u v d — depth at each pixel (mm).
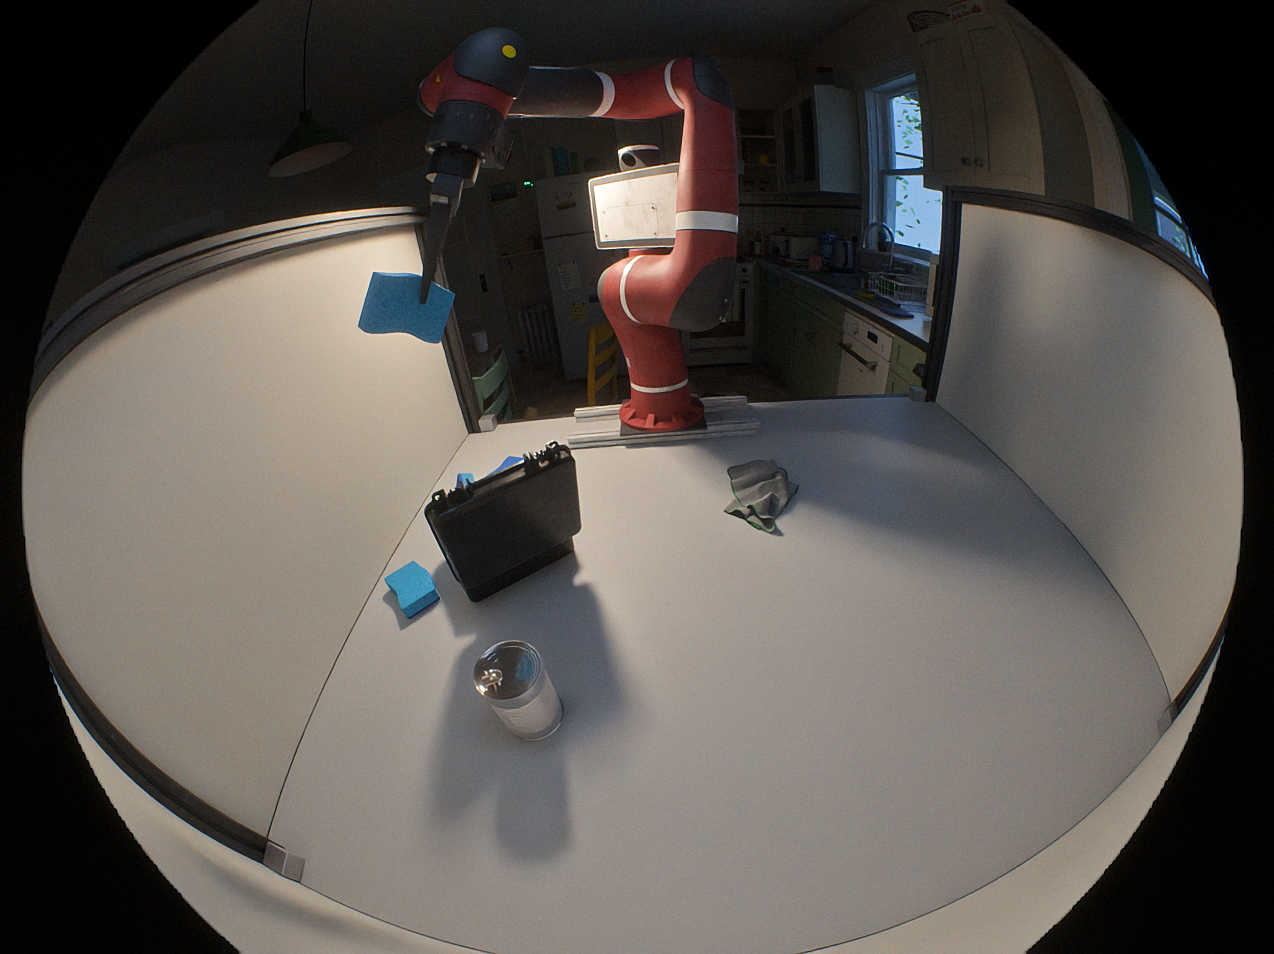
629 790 394
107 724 116
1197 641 175
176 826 117
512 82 334
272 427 468
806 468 855
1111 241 334
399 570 677
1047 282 548
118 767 100
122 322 201
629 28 1891
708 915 272
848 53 1662
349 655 558
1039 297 585
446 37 1548
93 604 162
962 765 336
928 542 636
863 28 1363
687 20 1777
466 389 1075
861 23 1347
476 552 536
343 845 316
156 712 212
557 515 594
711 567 661
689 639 556
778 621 560
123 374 217
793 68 2454
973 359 861
